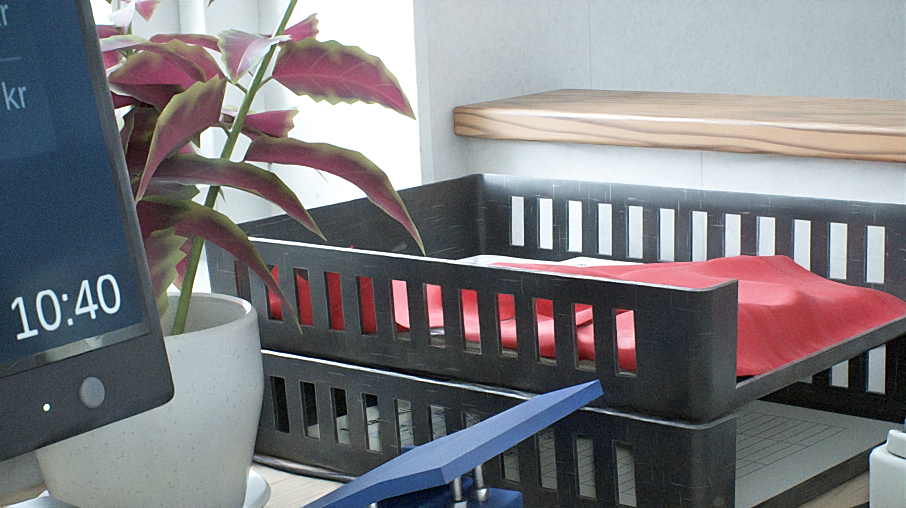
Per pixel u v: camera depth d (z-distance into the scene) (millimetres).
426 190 1194
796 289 976
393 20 1258
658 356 851
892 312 1009
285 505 961
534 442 908
